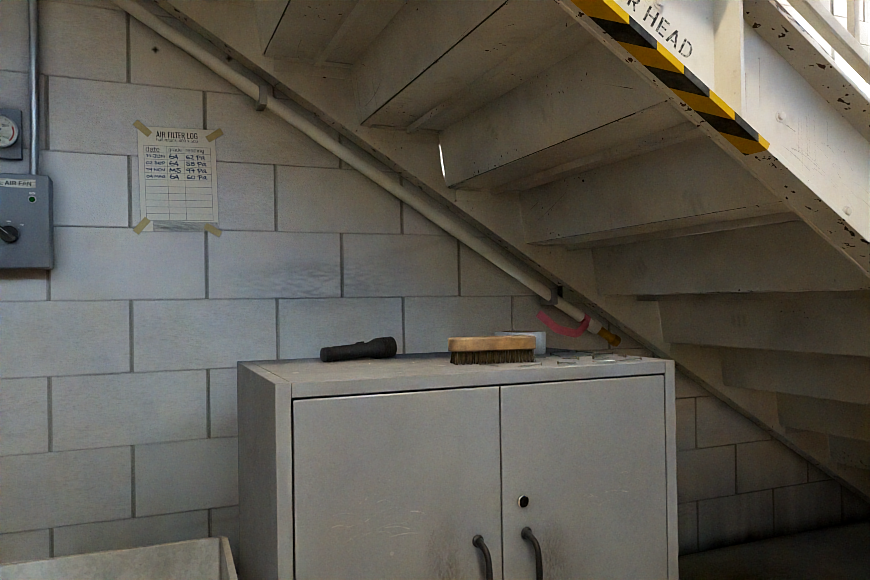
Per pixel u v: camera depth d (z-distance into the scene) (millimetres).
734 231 1833
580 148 1662
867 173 1415
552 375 1193
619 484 1244
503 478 1153
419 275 2255
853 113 1367
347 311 2159
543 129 1658
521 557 1164
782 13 1238
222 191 2019
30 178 1754
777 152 1229
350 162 2100
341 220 2156
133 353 1923
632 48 1153
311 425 1030
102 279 1894
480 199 2254
